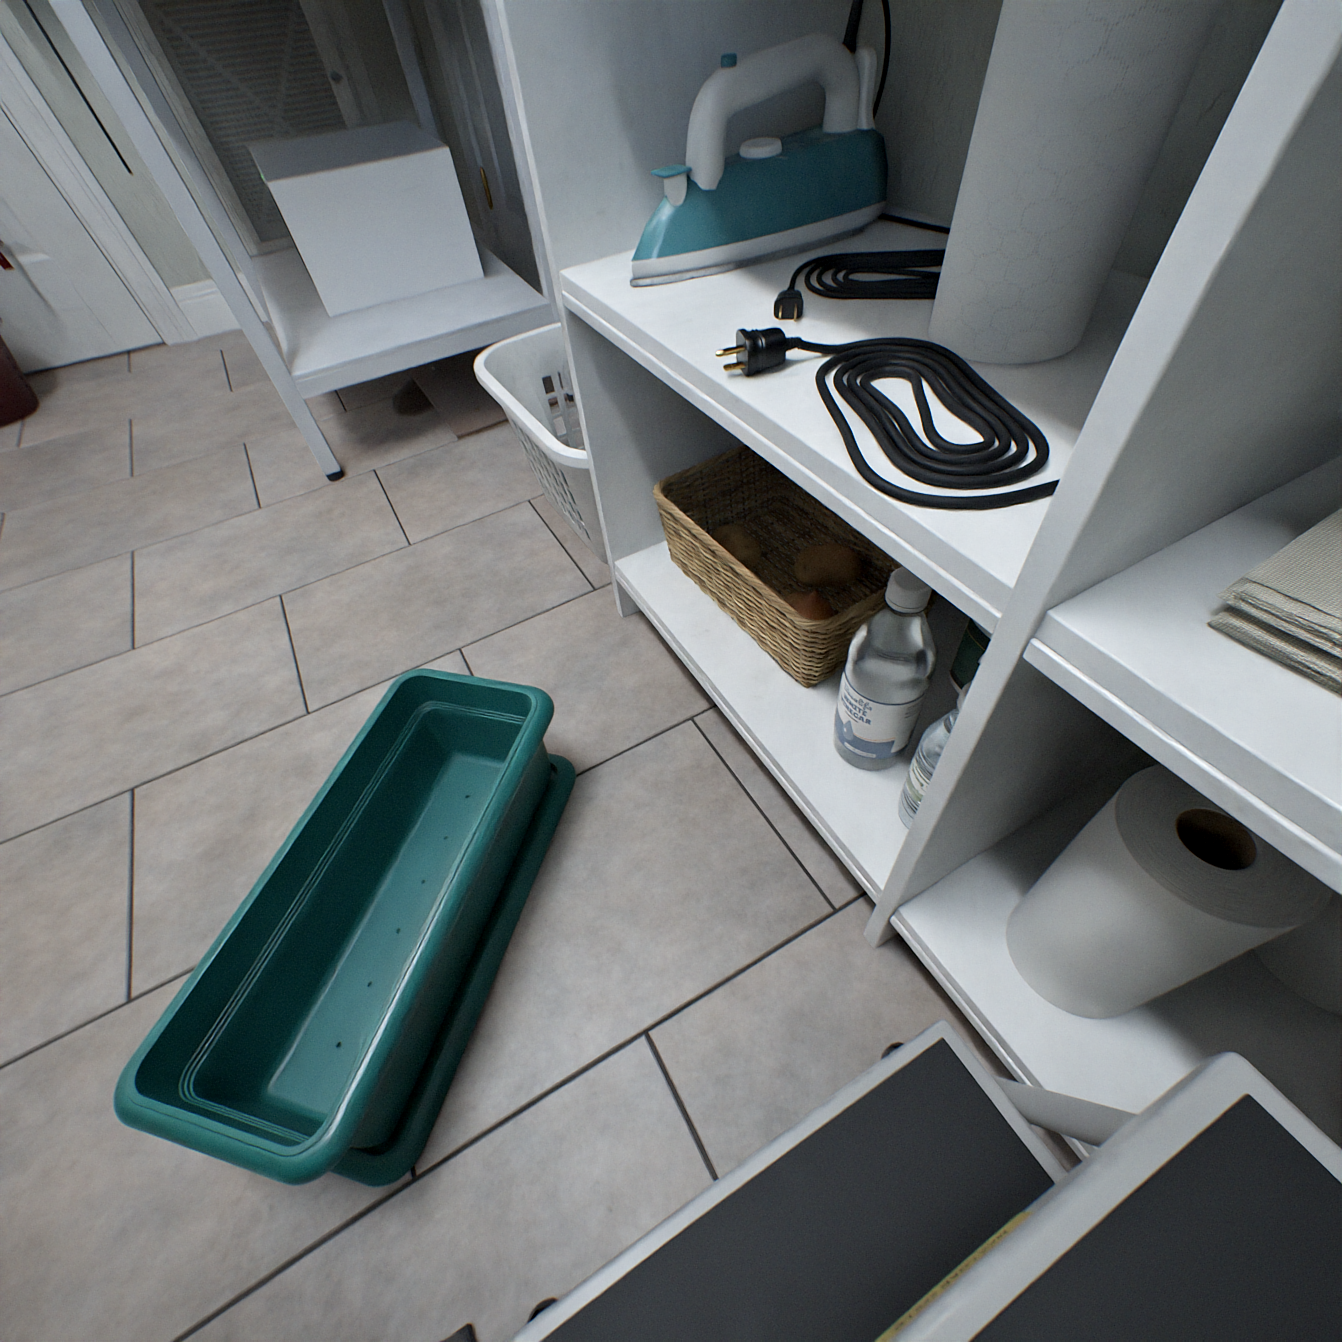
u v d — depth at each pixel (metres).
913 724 0.670
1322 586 0.281
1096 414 0.255
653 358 0.581
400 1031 0.561
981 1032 0.579
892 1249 0.386
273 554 1.291
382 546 1.277
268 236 1.988
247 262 1.767
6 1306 0.598
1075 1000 0.539
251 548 1.311
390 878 0.812
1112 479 0.264
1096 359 0.473
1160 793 0.436
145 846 0.884
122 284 1.918
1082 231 0.416
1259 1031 0.543
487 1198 0.609
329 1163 0.505
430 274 1.491
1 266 1.793
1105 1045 0.544
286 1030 0.695
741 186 0.613
